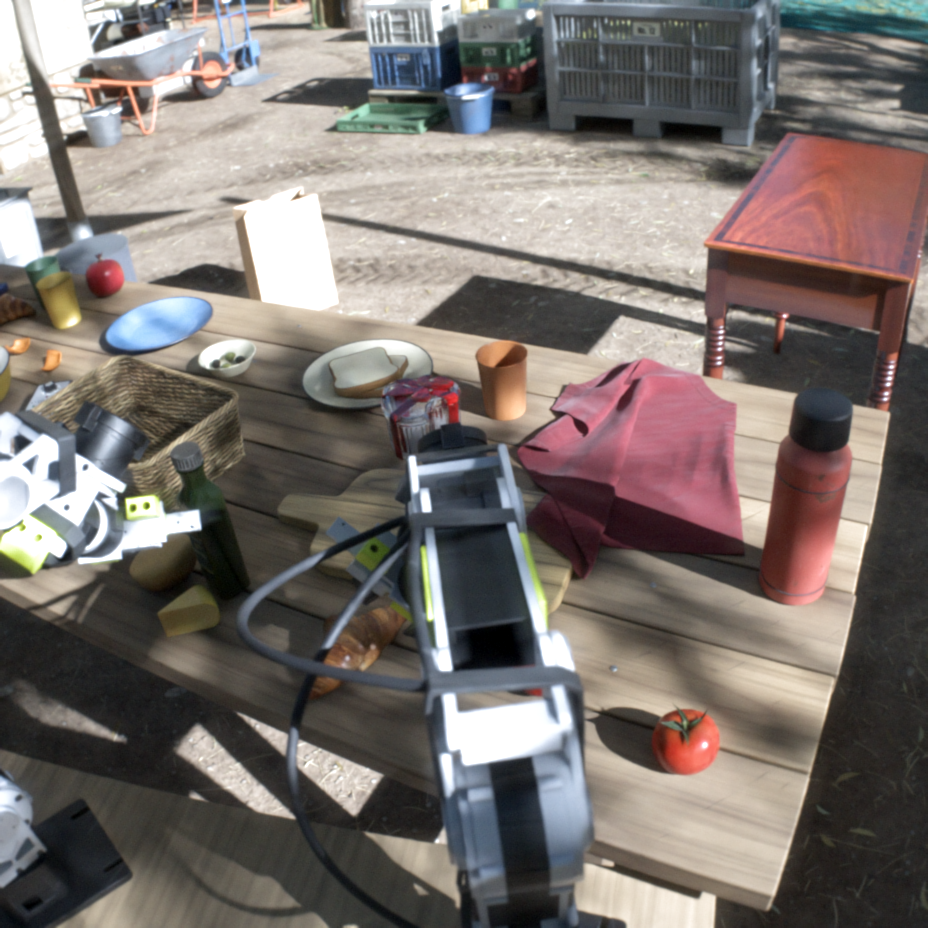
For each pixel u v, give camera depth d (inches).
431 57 215.68
